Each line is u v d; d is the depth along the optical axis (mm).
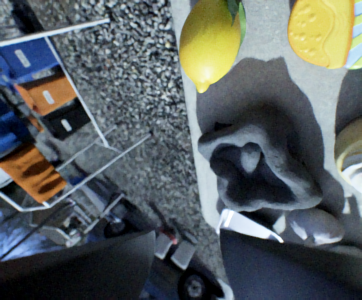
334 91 170
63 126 2065
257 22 171
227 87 228
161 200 2795
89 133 2790
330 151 205
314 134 204
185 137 1525
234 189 251
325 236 232
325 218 235
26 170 1079
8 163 997
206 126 289
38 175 1122
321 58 142
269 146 195
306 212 247
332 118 184
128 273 63
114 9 1152
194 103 275
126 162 2635
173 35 1033
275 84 195
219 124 269
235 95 229
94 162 3637
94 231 5445
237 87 221
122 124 2006
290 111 203
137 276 69
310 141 211
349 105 170
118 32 1248
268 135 194
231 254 70
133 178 2895
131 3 1061
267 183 238
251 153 218
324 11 127
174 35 1035
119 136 2240
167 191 2457
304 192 204
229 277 73
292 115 205
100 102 1992
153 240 90
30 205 23656
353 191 218
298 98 191
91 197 6875
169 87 1294
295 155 213
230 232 77
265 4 160
